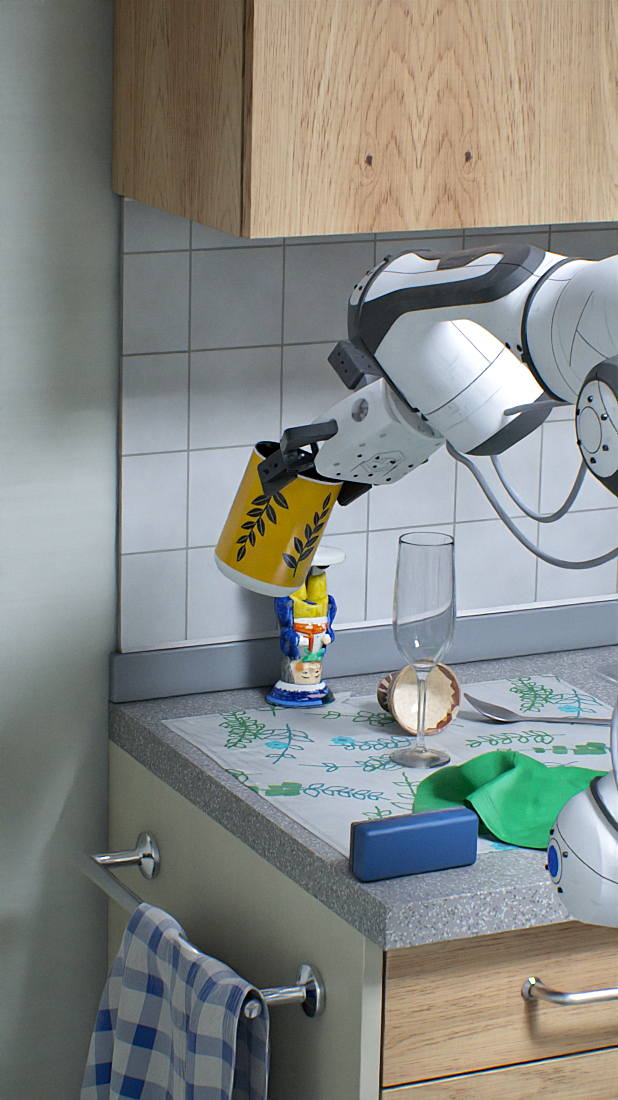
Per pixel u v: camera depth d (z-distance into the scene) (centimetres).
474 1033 269.6
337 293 311.5
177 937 281.7
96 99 296.8
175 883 300.1
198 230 303.4
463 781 280.5
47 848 313.2
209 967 274.1
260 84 268.5
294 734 302.2
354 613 320.9
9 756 309.0
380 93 273.6
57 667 309.0
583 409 215.9
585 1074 275.8
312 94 270.8
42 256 298.2
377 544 320.2
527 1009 271.4
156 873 303.6
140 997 287.1
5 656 306.3
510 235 318.4
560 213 284.2
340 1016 268.1
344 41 270.9
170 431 307.2
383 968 264.6
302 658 310.4
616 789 222.6
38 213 297.0
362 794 285.2
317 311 311.0
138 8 289.4
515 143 280.5
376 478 275.2
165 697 313.0
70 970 317.6
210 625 314.1
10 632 306.0
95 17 294.8
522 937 269.4
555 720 307.0
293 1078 278.5
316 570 310.7
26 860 312.5
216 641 314.5
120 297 302.3
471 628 326.4
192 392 307.2
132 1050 287.2
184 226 302.7
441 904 260.1
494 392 250.9
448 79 276.1
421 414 263.7
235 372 308.7
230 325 307.3
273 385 310.8
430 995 266.7
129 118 293.8
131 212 299.9
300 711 309.4
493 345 251.4
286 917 276.7
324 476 283.4
